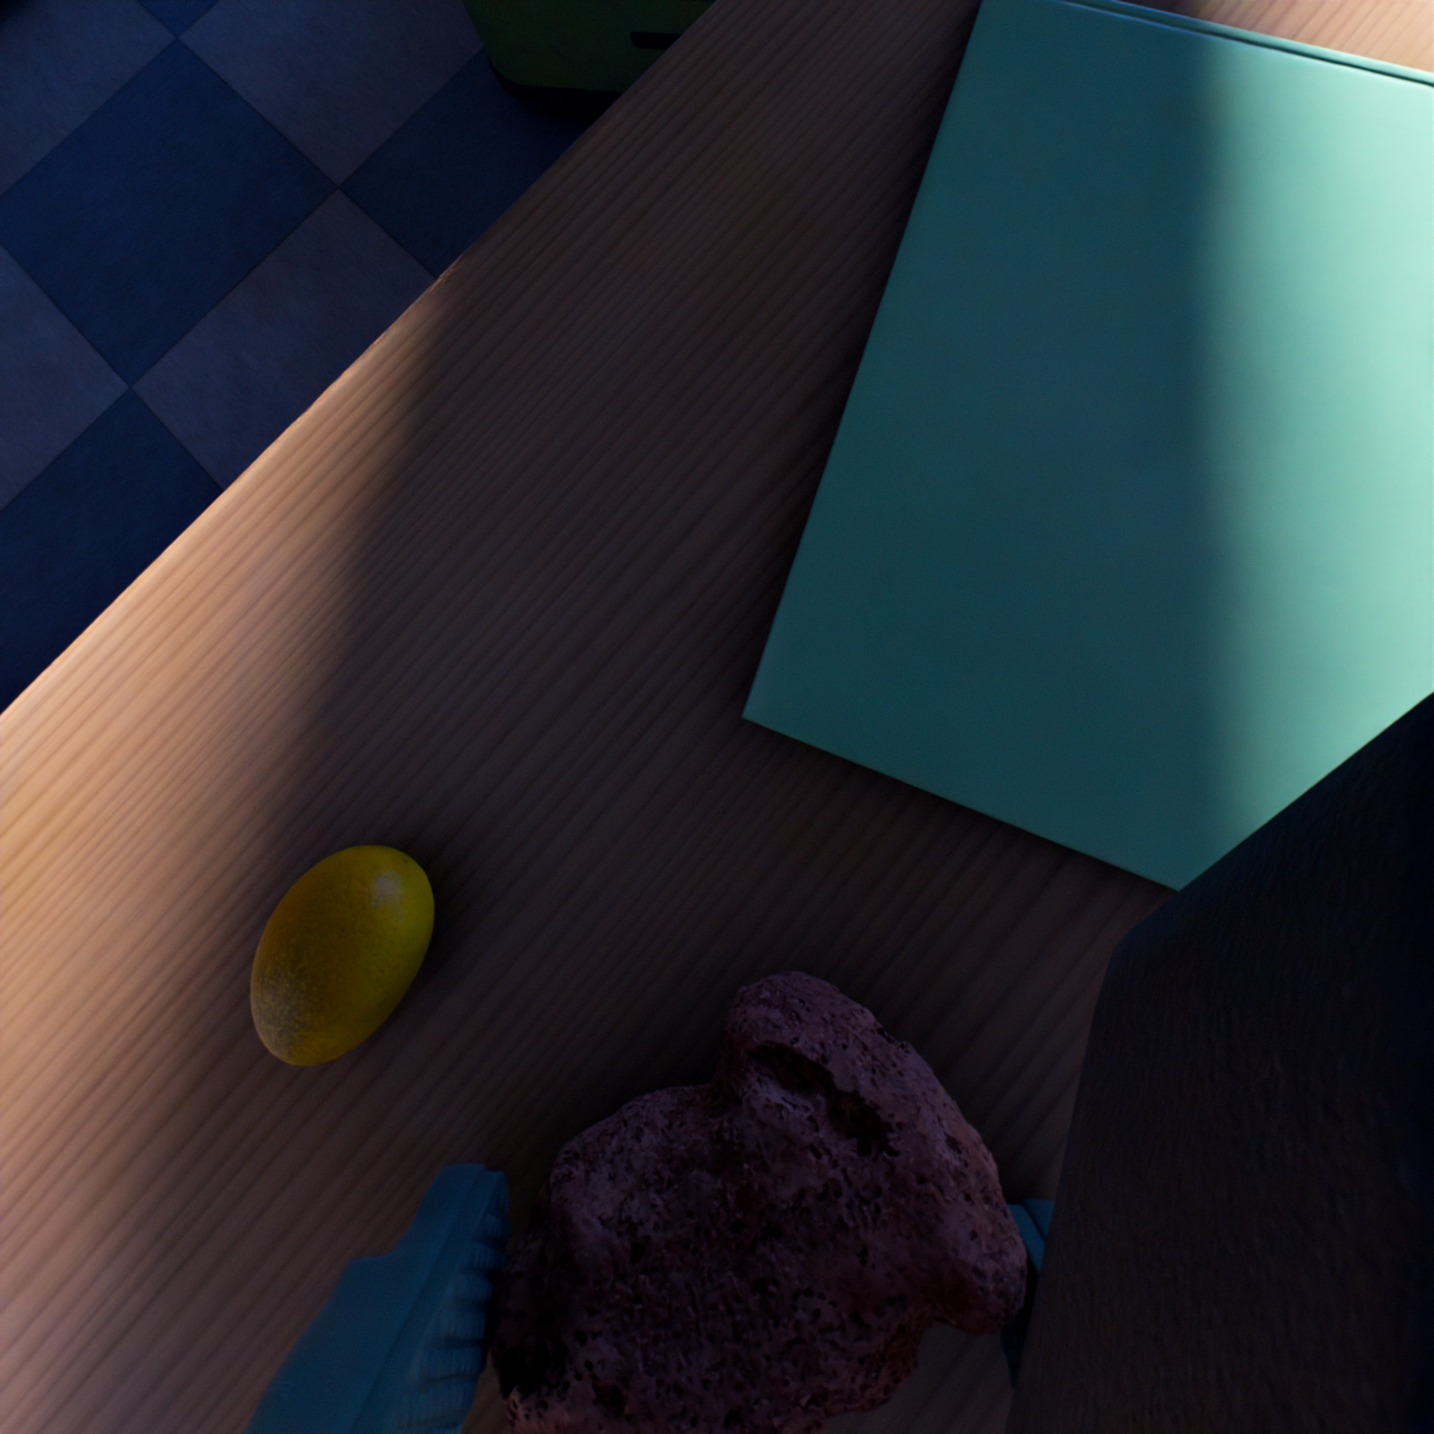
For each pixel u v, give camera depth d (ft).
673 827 0.665
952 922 0.633
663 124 0.820
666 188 0.803
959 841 0.646
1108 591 0.648
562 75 3.389
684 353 0.761
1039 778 0.621
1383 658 0.621
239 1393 0.600
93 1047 0.663
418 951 0.610
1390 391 0.667
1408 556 0.636
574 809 0.675
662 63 0.838
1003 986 0.620
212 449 3.549
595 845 0.667
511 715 0.697
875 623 0.658
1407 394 0.665
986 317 0.710
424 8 4.005
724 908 0.648
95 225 3.869
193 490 3.512
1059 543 0.660
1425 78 0.728
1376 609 0.629
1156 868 0.601
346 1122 0.635
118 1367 0.610
